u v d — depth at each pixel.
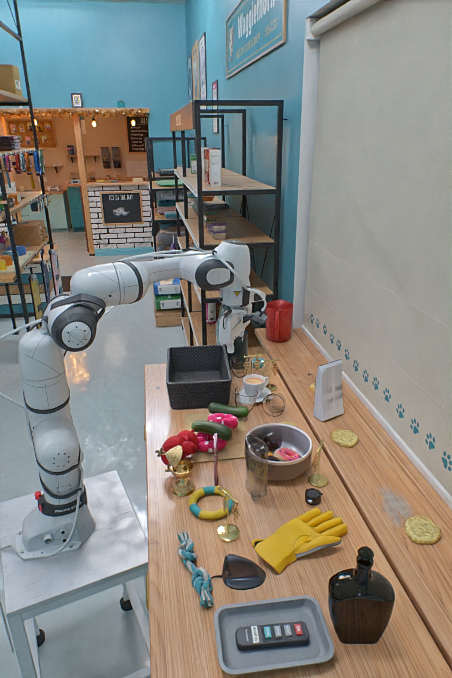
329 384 1.780
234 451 1.625
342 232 2.027
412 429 1.572
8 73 3.830
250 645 0.993
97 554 1.390
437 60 1.315
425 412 1.488
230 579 1.146
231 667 0.966
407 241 1.526
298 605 1.085
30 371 1.216
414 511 1.372
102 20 6.604
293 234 2.521
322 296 2.314
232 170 4.086
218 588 1.141
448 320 1.345
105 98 6.960
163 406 1.908
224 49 4.039
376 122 1.677
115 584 1.343
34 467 2.827
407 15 1.445
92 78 6.840
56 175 9.754
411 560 1.215
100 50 6.730
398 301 1.605
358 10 1.690
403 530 1.307
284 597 1.088
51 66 6.707
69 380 3.828
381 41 1.607
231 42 3.690
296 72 2.285
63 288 6.130
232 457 1.595
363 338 1.890
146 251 7.858
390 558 1.229
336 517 1.348
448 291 1.335
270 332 2.482
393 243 1.614
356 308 1.939
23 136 9.389
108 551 1.400
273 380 2.100
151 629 1.048
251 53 3.092
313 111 2.265
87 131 9.548
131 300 1.270
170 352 2.125
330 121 2.078
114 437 3.100
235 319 1.418
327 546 1.220
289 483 1.481
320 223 2.275
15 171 9.605
